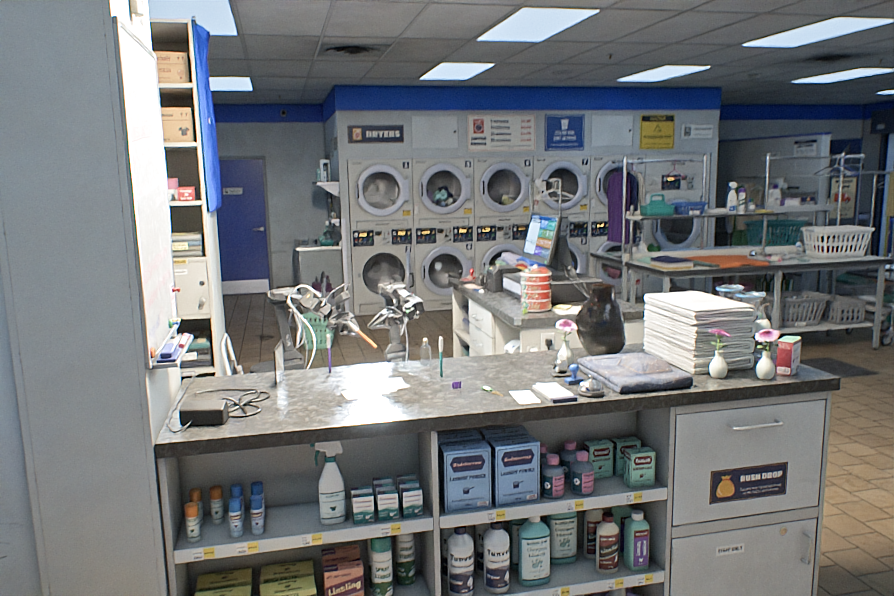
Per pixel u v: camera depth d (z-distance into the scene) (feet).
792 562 8.415
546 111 30.718
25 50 5.758
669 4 15.754
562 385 7.990
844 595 9.949
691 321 8.257
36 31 5.754
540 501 7.631
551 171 31.077
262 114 35.278
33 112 5.843
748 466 8.052
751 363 8.456
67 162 5.959
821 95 37.084
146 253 6.582
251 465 7.528
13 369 6.214
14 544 6.454
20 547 6.470
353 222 29.644
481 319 13.698
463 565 7.521
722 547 8.152
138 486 6.524
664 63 24.604
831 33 19.529
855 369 20.768
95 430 6.359
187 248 12.859
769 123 41.598
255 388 8.120
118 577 6.618
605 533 7.918
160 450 6.509
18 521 6.430
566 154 31.236
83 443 6.354
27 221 5.964
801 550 8.416
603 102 31.188
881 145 41.371
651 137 31.979
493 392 7.754
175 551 6.742
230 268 36.133
